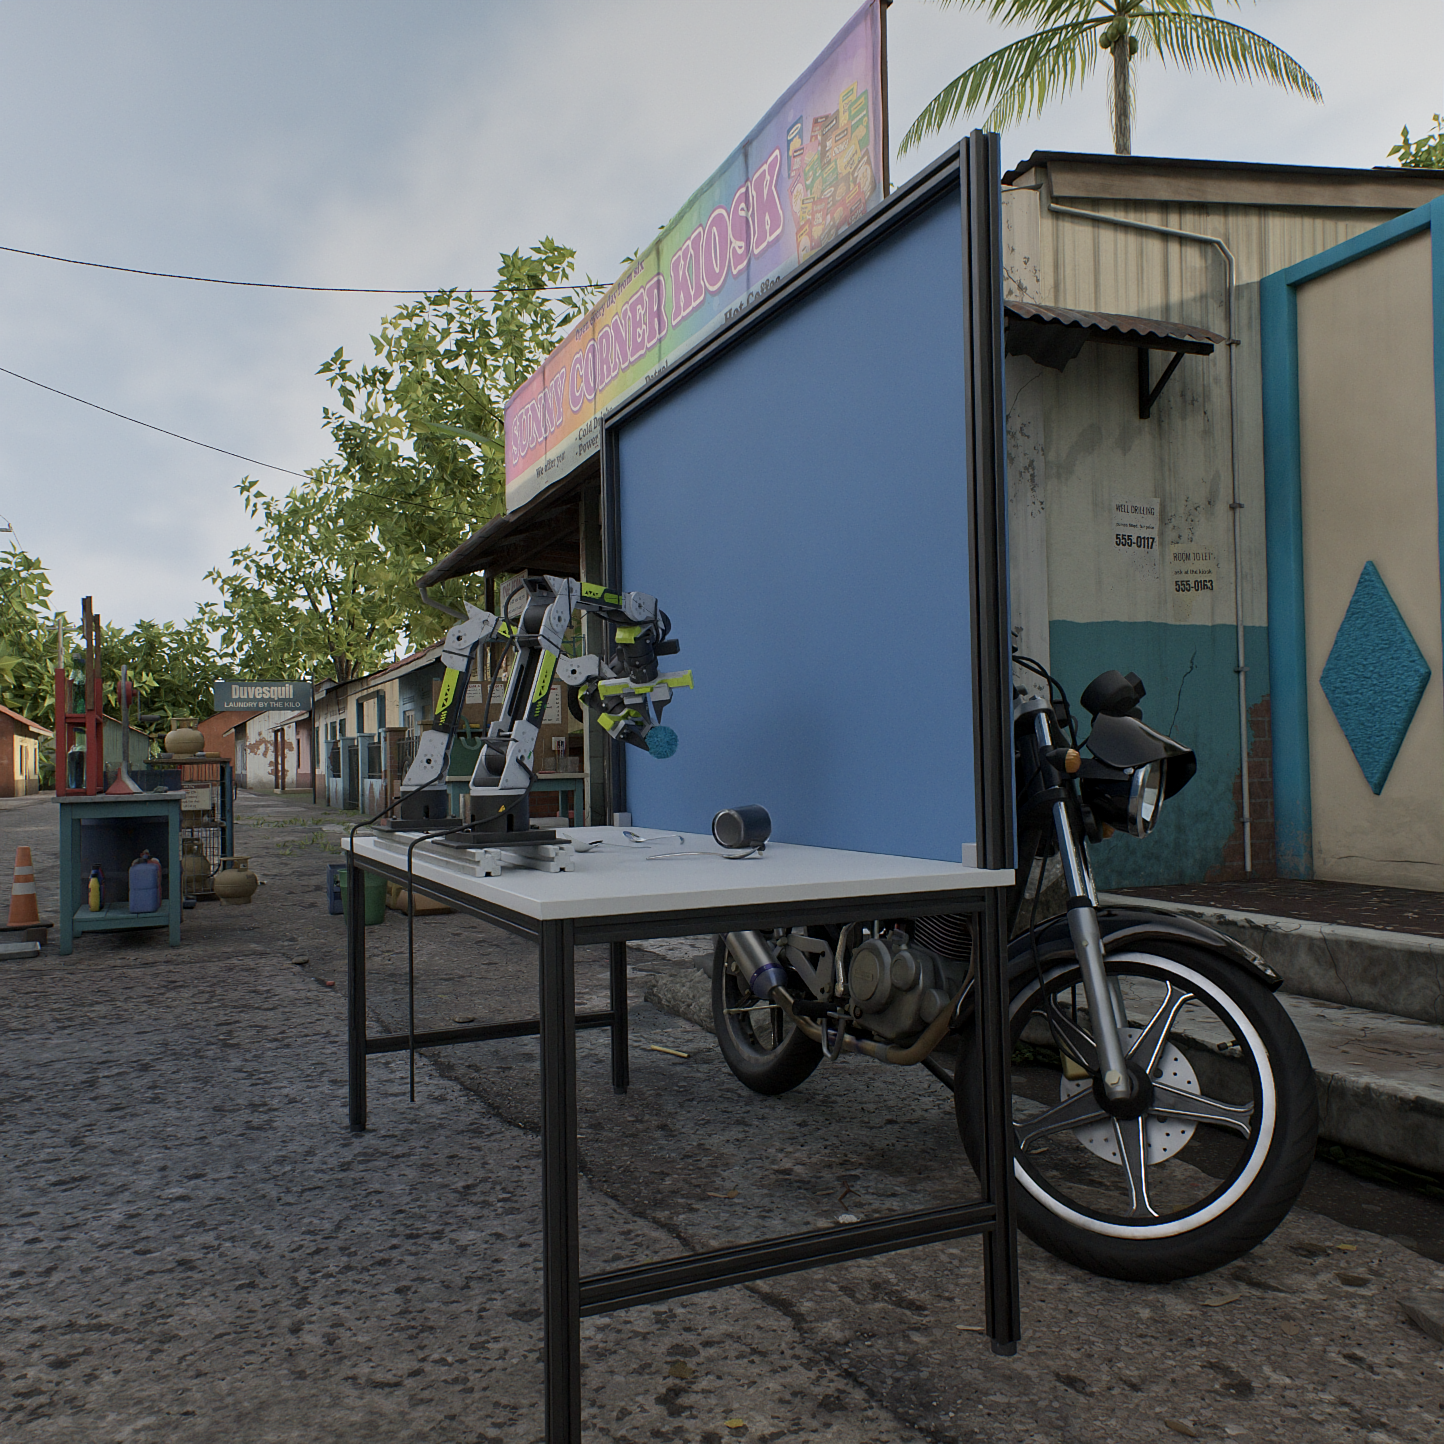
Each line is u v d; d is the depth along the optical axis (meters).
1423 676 4.199
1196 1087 2.219
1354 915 3.604
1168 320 4.610
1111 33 18.468
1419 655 4.229
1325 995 3.379
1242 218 4.761
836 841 2.357
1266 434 4.751
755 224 5.037
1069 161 4.415
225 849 9.397
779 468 2.552
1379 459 4.373
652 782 3.198
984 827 1.889
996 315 1.896
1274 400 4.716
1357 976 3.286
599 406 6.871
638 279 6.258
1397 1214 2.386
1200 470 4.649
